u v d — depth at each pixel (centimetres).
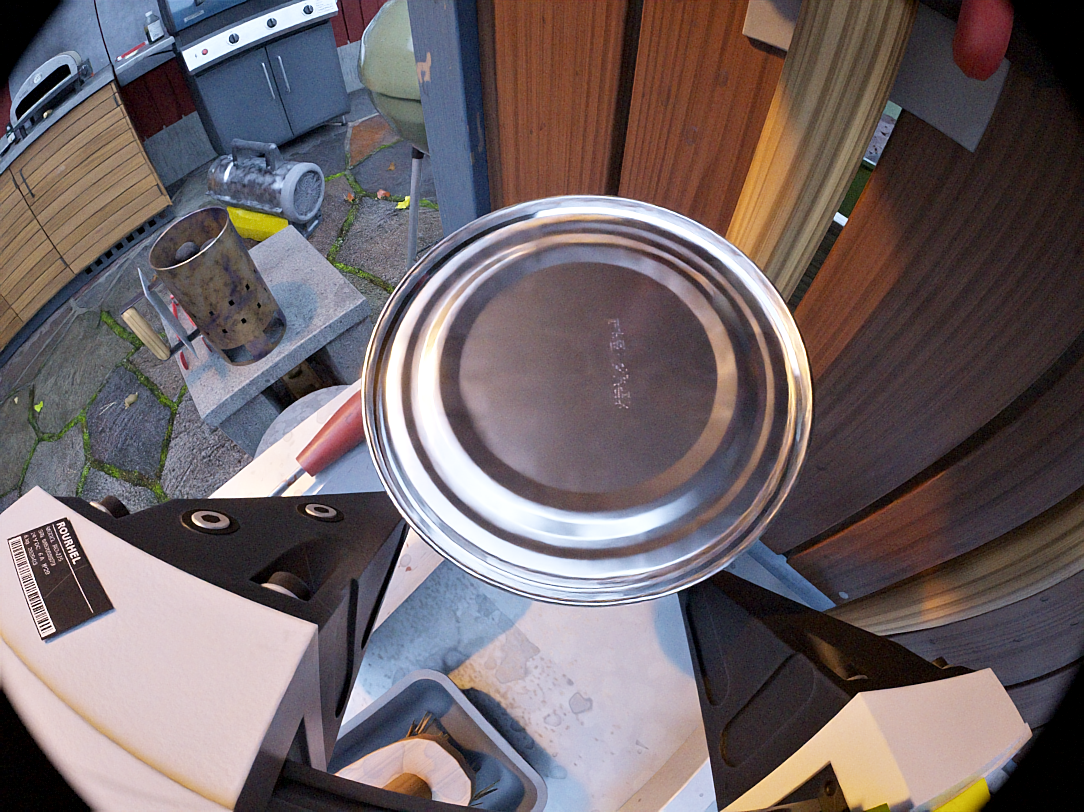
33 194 112.6
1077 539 6.6
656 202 18.8
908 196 10.7
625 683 24.3
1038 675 12.1
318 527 6.5
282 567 5.2
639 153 17.7
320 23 176.4
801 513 23.7
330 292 93.0
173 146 202.3
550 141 20.9
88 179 134.7
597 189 20.8
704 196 16.8
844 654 5.9
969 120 7.6
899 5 5.1
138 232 186.4
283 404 125.5
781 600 8.4
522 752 22.0
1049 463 10.1
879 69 6.4
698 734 21.4
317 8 164.3
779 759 5.1
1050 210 6.9
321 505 7.4
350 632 5.8
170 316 69.8
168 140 197.4
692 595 9.7
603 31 14.7
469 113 22.4
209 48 141.1
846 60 6.6
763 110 12.7
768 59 11.3
